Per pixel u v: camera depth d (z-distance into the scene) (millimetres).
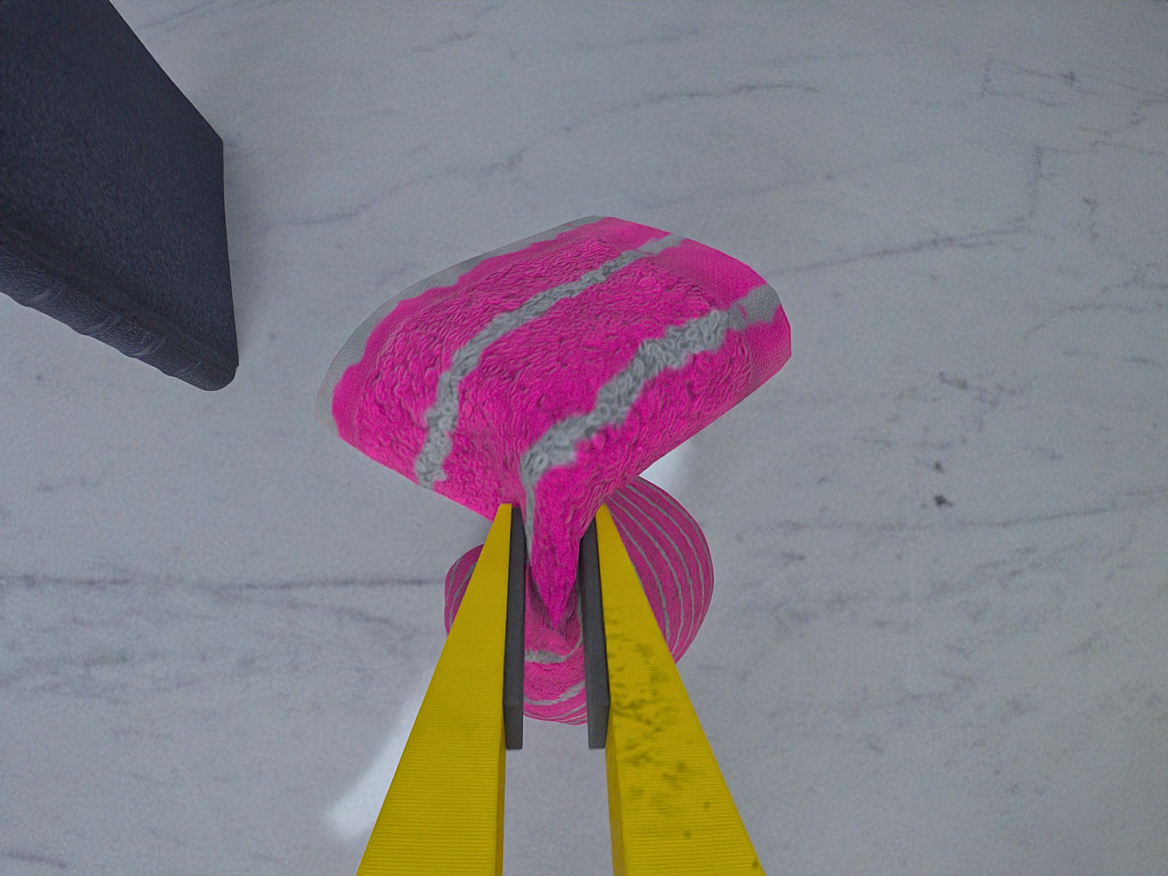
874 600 391
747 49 440
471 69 433
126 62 301
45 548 384
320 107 427
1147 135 443
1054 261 425
